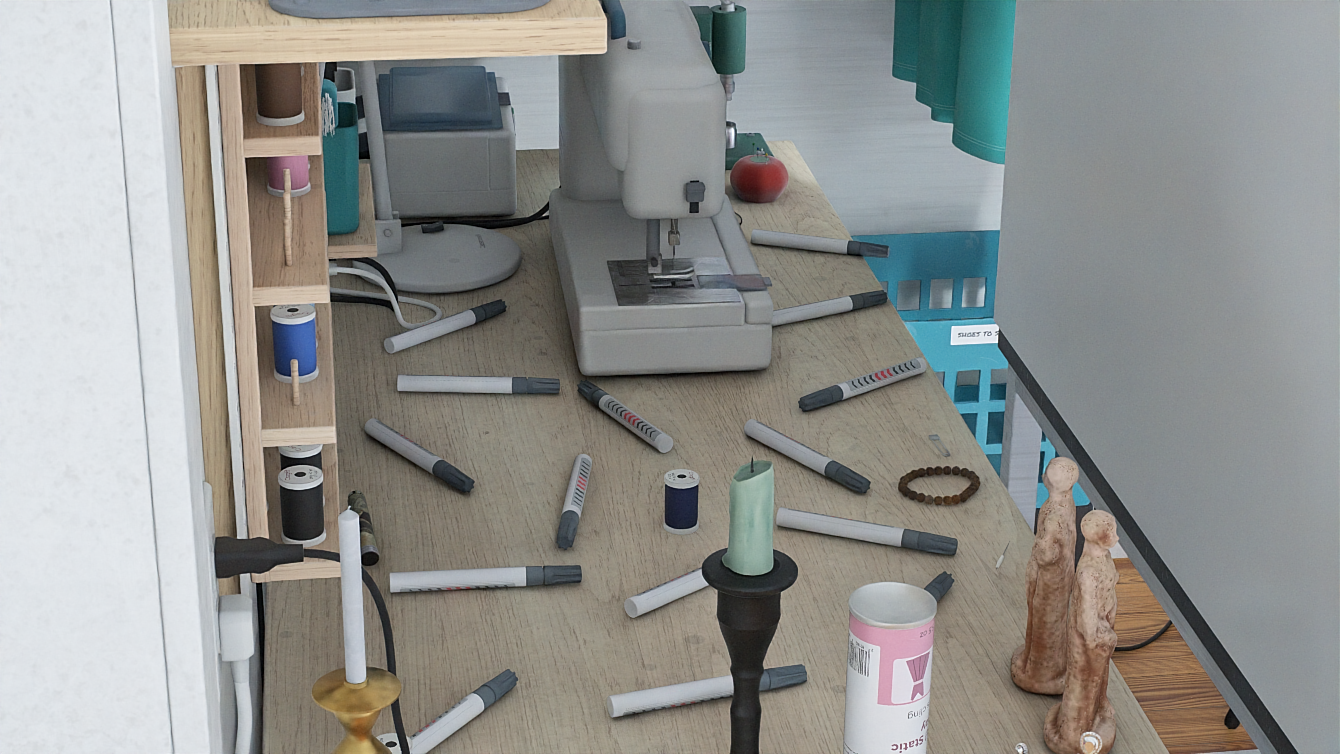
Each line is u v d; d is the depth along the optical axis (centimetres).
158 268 98.6
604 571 181.8
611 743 159.7
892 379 214.0
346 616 133.0
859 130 335.2
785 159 273.2
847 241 244.5
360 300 230.7
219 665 139.3
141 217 97.7
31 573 102.7
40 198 96.2
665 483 186.6
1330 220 164.7
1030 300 237.3
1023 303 239.8
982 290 347.8
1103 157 212.7
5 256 97.0
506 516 190.1
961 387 348.6
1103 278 214.3
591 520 189.6
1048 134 228.7
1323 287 166.4
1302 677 173.3
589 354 213.1
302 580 180.0
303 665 168.6
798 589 179.6
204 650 107.4
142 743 106.8
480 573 178.4
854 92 332.9
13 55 93.8
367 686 134.9
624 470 198.0
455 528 188.1
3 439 100.1
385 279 226.6
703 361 214.6
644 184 207.3
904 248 338.6
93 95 94.9
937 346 309.3
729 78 268.8
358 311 229.5
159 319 99.5
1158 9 196.9
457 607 176.5
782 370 217.5
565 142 236.2
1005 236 245.1
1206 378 189.8
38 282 97.6
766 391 213.1
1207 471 190.5
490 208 252.5
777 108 332.2
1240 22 179.3
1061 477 160.8
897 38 316.0
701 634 173.2
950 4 291.7
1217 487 188.5
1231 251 183.2
